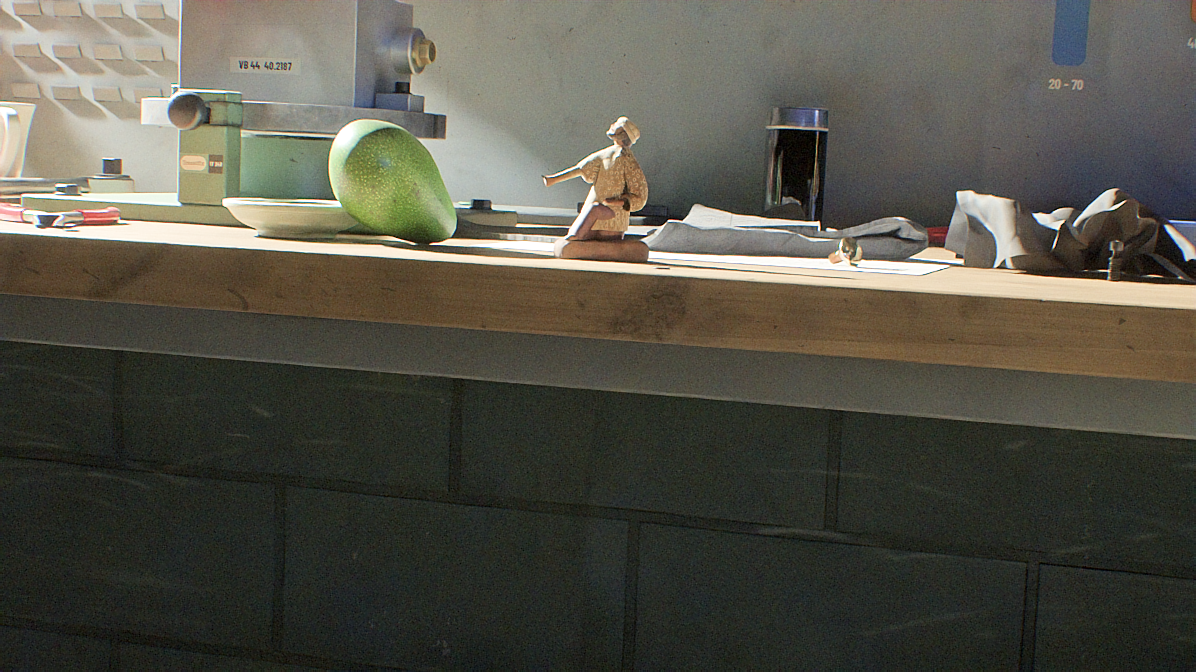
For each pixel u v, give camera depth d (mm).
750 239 1158
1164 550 1612
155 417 1882
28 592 1947
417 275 979
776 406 1698
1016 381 936
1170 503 1607
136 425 1890
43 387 1916
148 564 1902
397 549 1821
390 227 1079
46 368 1913
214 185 1229
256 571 1868
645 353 990
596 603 1767
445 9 1728
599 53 1691
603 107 1695
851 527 1689
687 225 1150
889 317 911
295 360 1049
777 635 1720
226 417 1859
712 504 1725
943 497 1663
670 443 1730
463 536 1799
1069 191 1585
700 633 1741
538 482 1771
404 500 1813
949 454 1657
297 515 1848
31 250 1044
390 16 1350
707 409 1717
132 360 1883
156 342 1073
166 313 1069
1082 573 1634
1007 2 1584
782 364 969
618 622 1763
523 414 1769
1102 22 1563
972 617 1666
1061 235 1110
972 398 943
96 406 1901
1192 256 1098
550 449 1765
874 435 1675
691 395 985
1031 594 1649
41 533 1935
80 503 1918
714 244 1154
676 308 941
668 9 1668
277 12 1306
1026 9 1580
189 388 1868
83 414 1906
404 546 1818
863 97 1627
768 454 1704
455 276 973
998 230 1106
